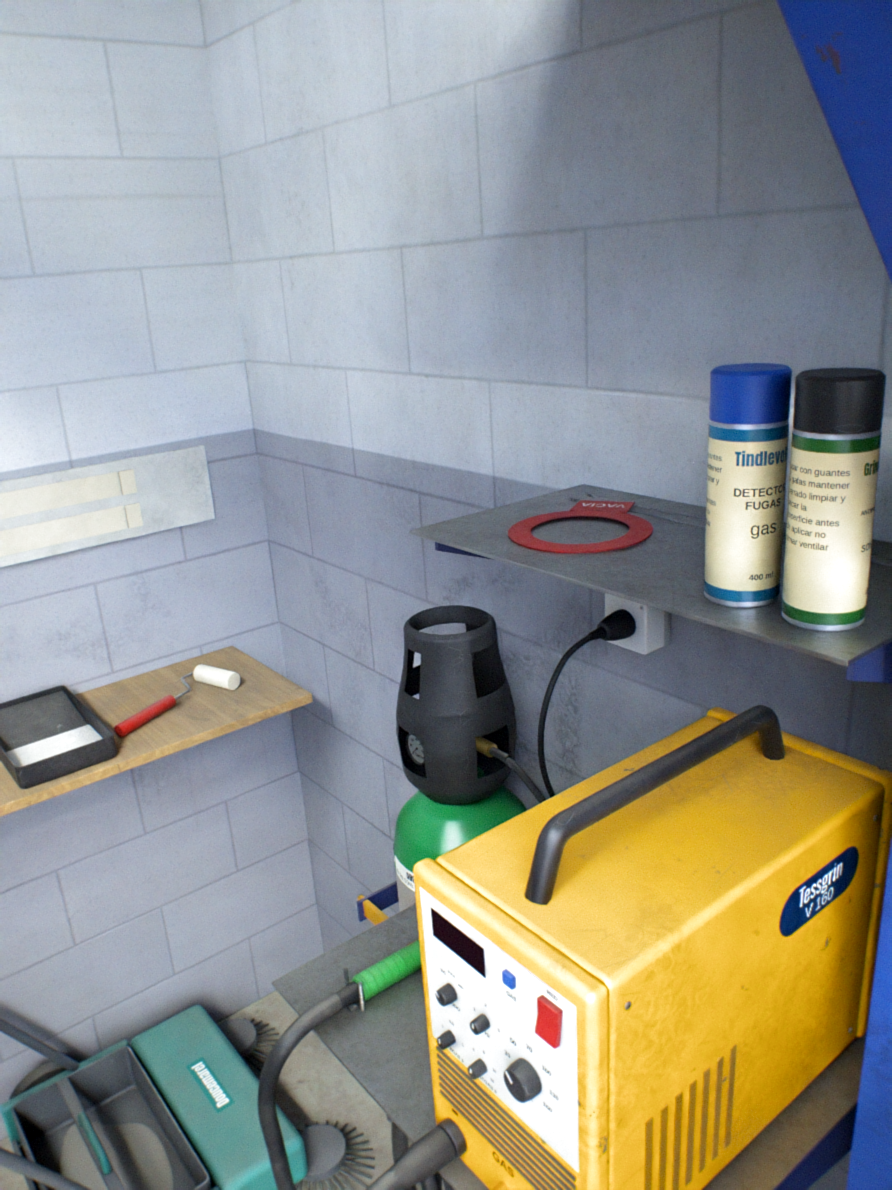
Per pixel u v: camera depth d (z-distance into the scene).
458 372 1.436
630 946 0.692
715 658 1.180
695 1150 0.802
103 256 1.759
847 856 0.855
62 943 2.027
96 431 1.826
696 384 1.096
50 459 1.784
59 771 1.585
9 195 1.637
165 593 1.994
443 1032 0.819
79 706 1.784
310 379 1.792
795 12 0.343
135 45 1.708
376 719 1.932
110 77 1.694
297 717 2.245
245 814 2.250
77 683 1.918
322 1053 2.226
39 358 1.731
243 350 1.978
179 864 2.167
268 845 2.314
